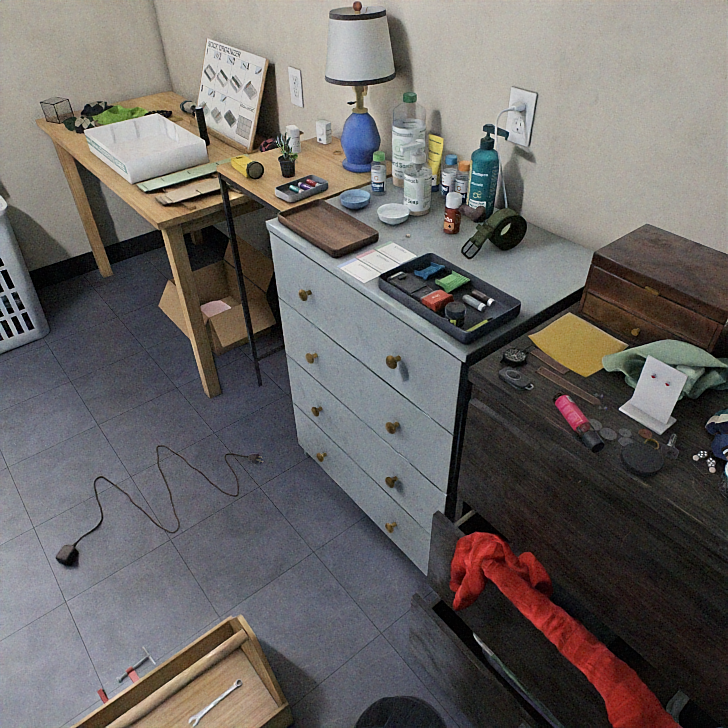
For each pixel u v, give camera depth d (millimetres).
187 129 2295
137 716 1154
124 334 2518
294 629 1529
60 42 2372
